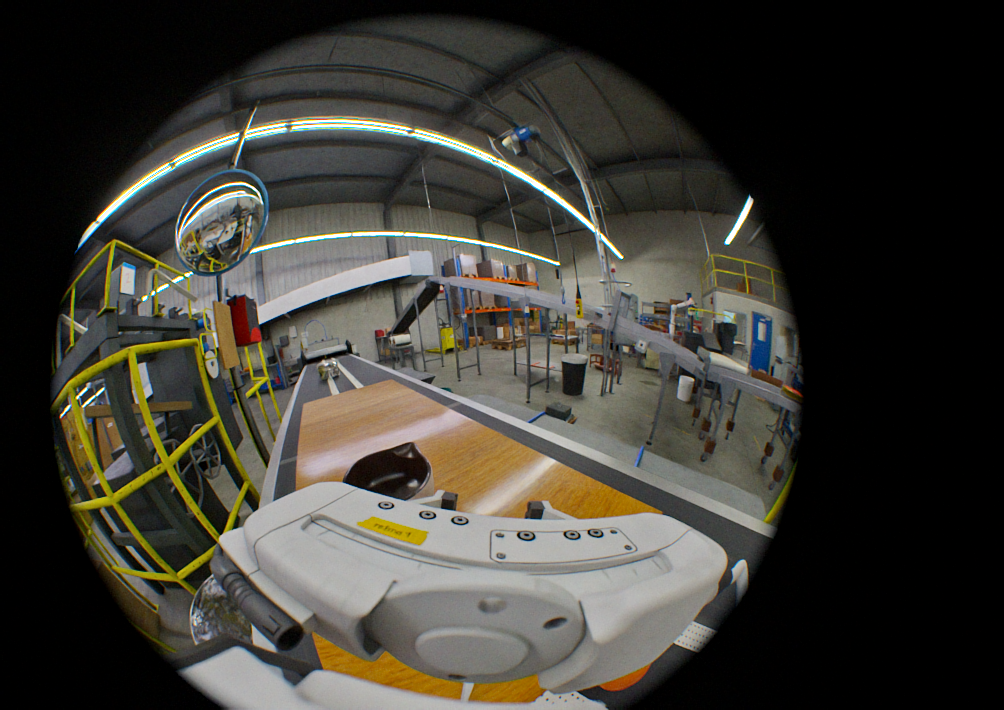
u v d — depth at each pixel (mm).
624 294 1425
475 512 328
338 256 6496
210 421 836
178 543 380
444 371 5239
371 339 7858
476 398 1073
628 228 5333
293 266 5795
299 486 427
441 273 8625
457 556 59
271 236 5037
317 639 118
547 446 463
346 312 7162
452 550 62
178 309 679
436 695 59
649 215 3940
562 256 9432
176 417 1489
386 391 1063
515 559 55
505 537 69
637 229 4934
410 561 57
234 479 1201
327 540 61
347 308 7144
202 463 1045
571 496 304
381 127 1252
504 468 423
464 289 7834
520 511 308
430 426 657
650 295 5851
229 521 705
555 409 2152
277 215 4852
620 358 2783
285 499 78
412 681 78
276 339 6136
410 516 86
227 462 1160
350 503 90
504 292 2694
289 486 427
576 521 74
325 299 6069
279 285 5752
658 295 5455
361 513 83
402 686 71
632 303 1945
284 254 5511
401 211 7056
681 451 1068
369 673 85
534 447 471
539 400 2895
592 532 60
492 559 56
